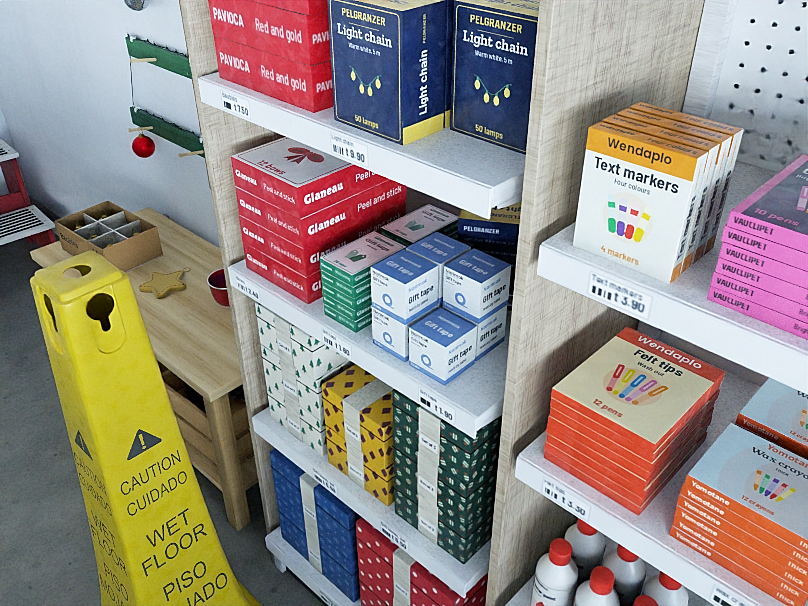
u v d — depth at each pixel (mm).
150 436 1191
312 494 1417
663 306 683
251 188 1141
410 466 1158
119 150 2292
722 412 987
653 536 824
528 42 780
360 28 838
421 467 1134
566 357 968
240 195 1172
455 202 816
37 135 2736
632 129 682
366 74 862
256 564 1734
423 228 1159
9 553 1764
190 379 1575
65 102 2431
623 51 770
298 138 969
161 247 1982
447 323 1011
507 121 841
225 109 1063
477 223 1079
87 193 2625
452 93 881
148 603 1308
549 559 1025
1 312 2585
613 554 1045
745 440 811
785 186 660
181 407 1804
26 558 1752
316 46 920
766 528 730
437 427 1060
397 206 1233
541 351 905
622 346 924
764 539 737
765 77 864
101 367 1084
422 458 1122
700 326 665
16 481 1949
